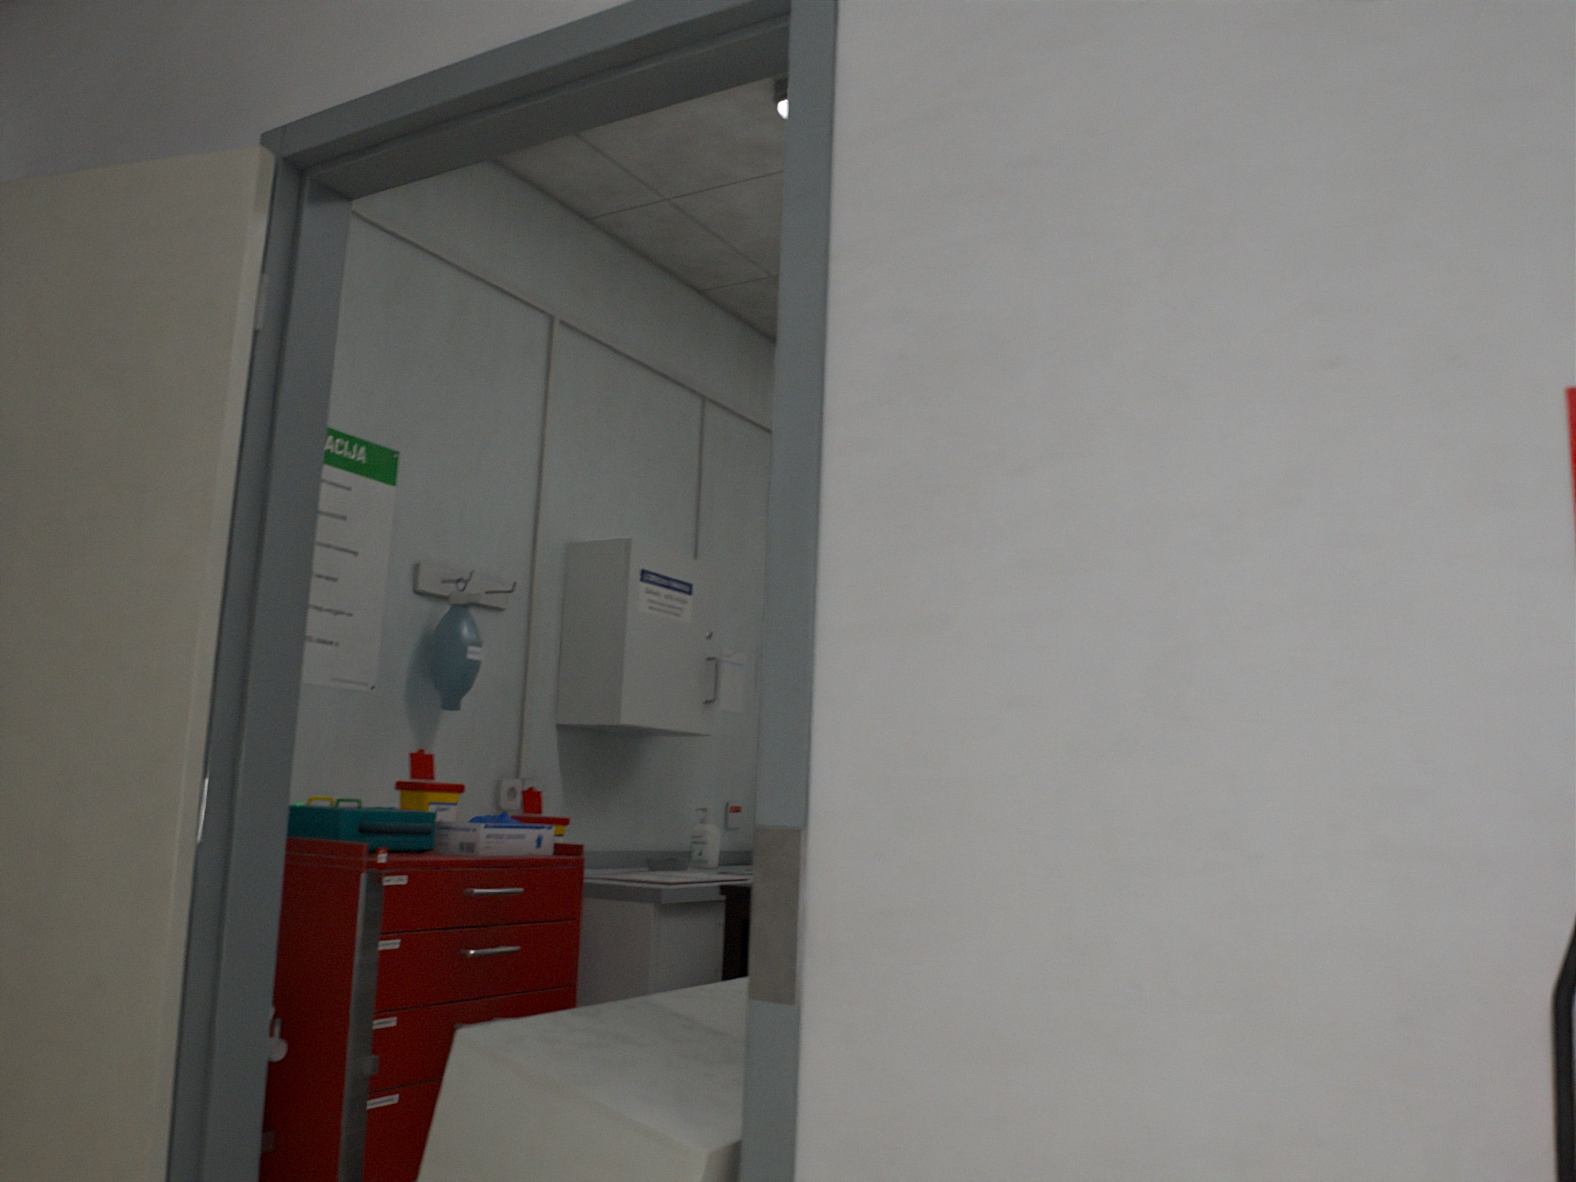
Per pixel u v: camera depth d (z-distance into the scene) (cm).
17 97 251.7
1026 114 136.1
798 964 132.2
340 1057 222.0
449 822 265.1
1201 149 125.7
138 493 189.8
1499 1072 100.4
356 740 299.9
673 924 303.3
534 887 264.5
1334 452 114.8
